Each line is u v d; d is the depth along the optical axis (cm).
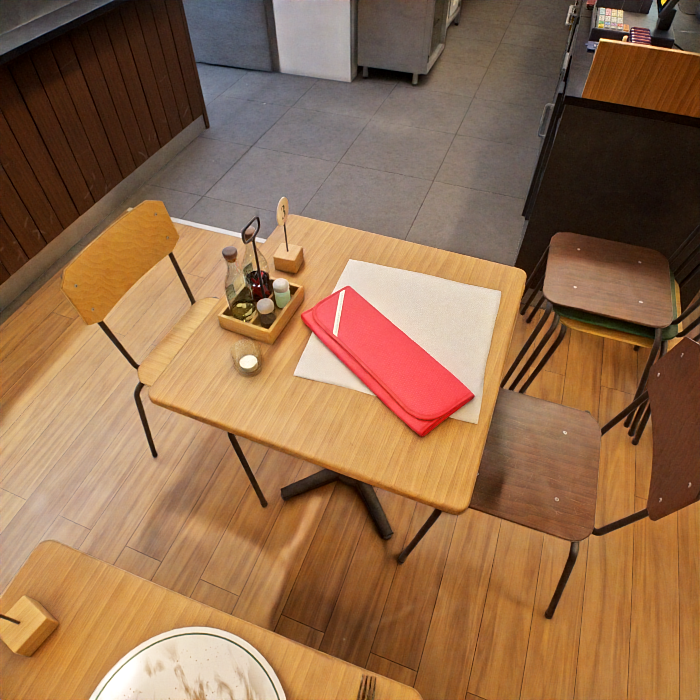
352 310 114.5
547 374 199.6
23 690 70.8
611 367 201.5
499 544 157.2
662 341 148.6
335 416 100.7
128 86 258.3
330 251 133.4
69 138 233.3
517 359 169.3
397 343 108.6
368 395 103.9
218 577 151.7
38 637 73.3
